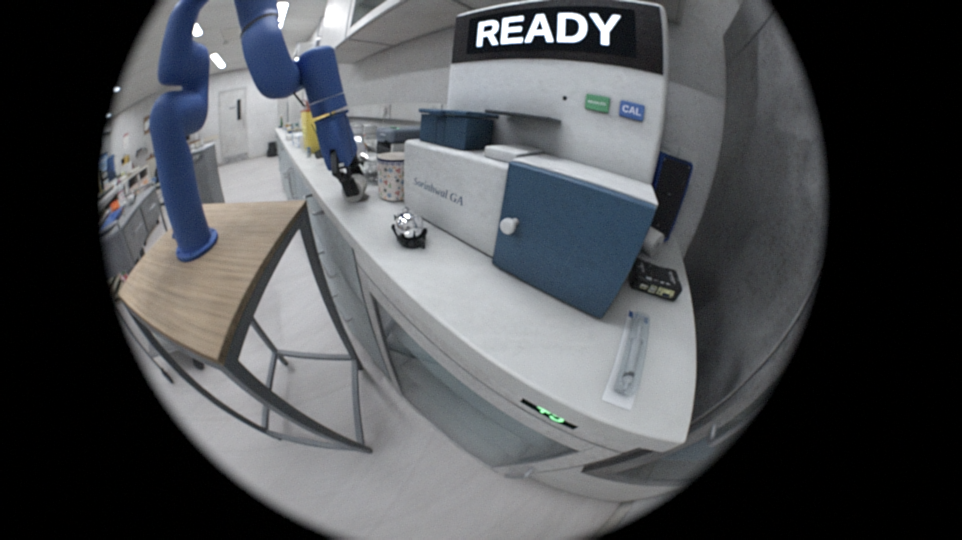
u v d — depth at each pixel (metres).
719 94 0.276
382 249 0.316
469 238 0.342
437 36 0.895
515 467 0.267
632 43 0.192
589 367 0.153
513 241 0.270
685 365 0.115
